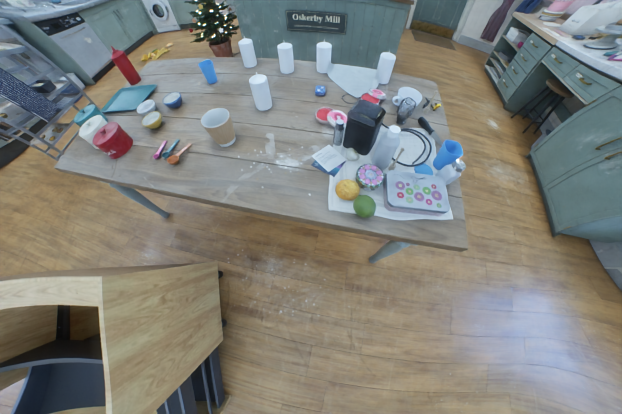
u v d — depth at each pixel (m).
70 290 0.401
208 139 0.735
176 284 0.723
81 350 0.599
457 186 0.634
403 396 0.943
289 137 0.731
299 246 1.354
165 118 0.803
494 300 1.153
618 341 0.978
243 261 1.310
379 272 1.271
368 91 0.814
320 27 1.764
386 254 1.003
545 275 1.194
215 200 0.616
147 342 0.516
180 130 0.763
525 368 0.931
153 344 0.538
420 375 0.990
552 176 1.359
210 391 0.903
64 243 1.343
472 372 0.965
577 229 1.130
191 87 0.903
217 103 0.833
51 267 1.245
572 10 1.578
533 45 1.488
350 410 0.924
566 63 1.231
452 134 1.833
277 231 1.403
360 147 0.663
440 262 1.288
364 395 0.959
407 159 0.683
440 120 0.781
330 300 1.200
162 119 0.801
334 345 1.087
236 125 0.765
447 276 1.245
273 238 1.380
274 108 0.807
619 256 1.136
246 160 0.685
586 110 1.086
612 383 0.892
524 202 1.488
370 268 1.284
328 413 0.920
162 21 3.075
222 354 1.059
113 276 0.451
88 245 1.342
